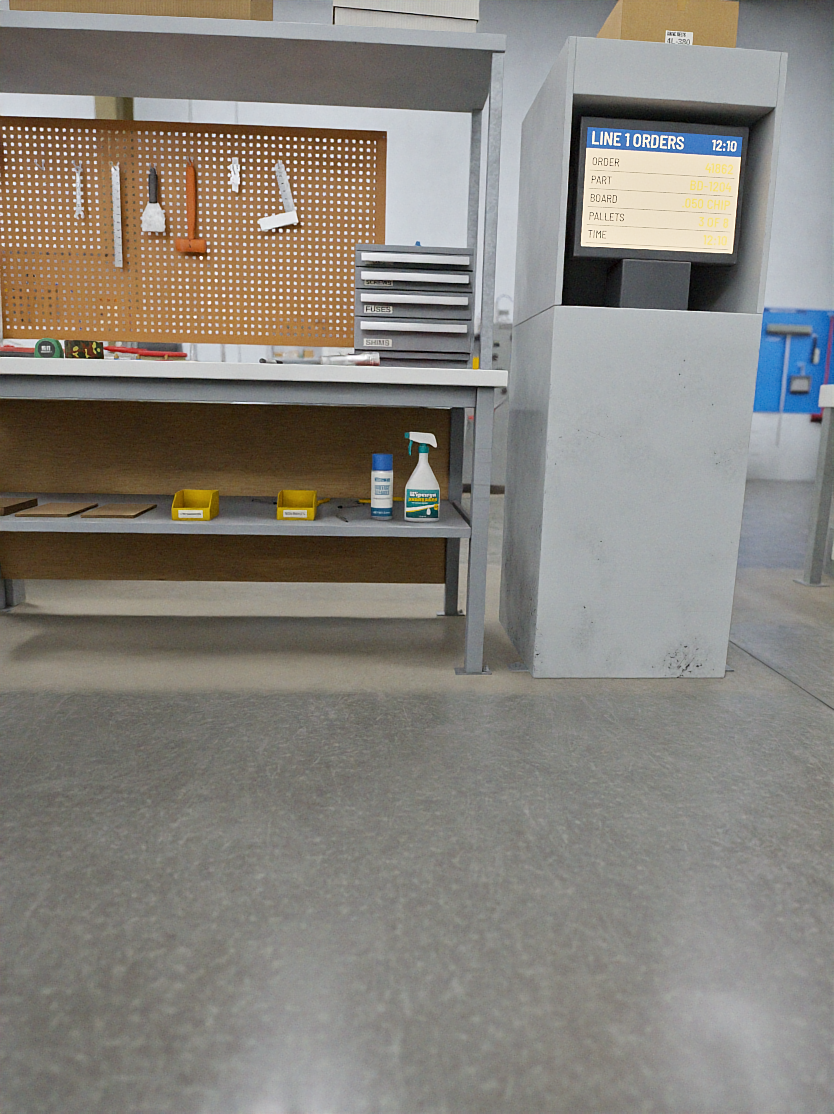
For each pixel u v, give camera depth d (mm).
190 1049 924
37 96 8153
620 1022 984
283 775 1627
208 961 1074
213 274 2645
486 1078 895
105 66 2321
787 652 2565
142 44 2172
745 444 2160
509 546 2659
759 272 2077
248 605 2984
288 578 2873
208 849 1348
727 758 1760
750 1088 886
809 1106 863
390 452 2806
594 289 2632
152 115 8266
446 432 2805
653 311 2072
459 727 1898
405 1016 986
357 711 1980
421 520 2277
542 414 2179
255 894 1227
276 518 2277
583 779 1644
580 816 1493
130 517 2201
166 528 2137
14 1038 928
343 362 2117
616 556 2200
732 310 2233
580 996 1028
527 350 2397
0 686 2075
